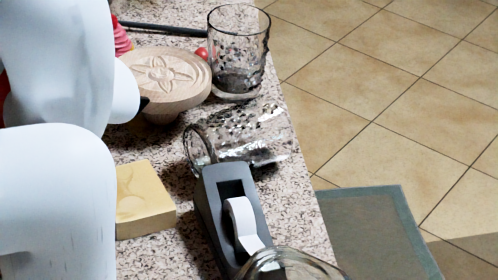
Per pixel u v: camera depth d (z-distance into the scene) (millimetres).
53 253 538
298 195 929
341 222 2218
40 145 519
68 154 521
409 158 2462
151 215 851
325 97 2684
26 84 548
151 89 960
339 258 2112
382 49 2944
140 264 831
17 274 558
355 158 2445
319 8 3150
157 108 944
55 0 520
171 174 943
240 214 808
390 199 2305
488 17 3183
